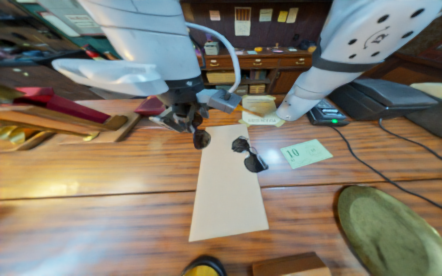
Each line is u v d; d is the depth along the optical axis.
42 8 0.913
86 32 1.029
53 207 0.196
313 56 0.183
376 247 0.158
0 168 0.248
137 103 0.431
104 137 0.292
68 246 0.162
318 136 0.307
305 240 0.165
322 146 0.281
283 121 0.351
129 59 0.088
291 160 0.254
